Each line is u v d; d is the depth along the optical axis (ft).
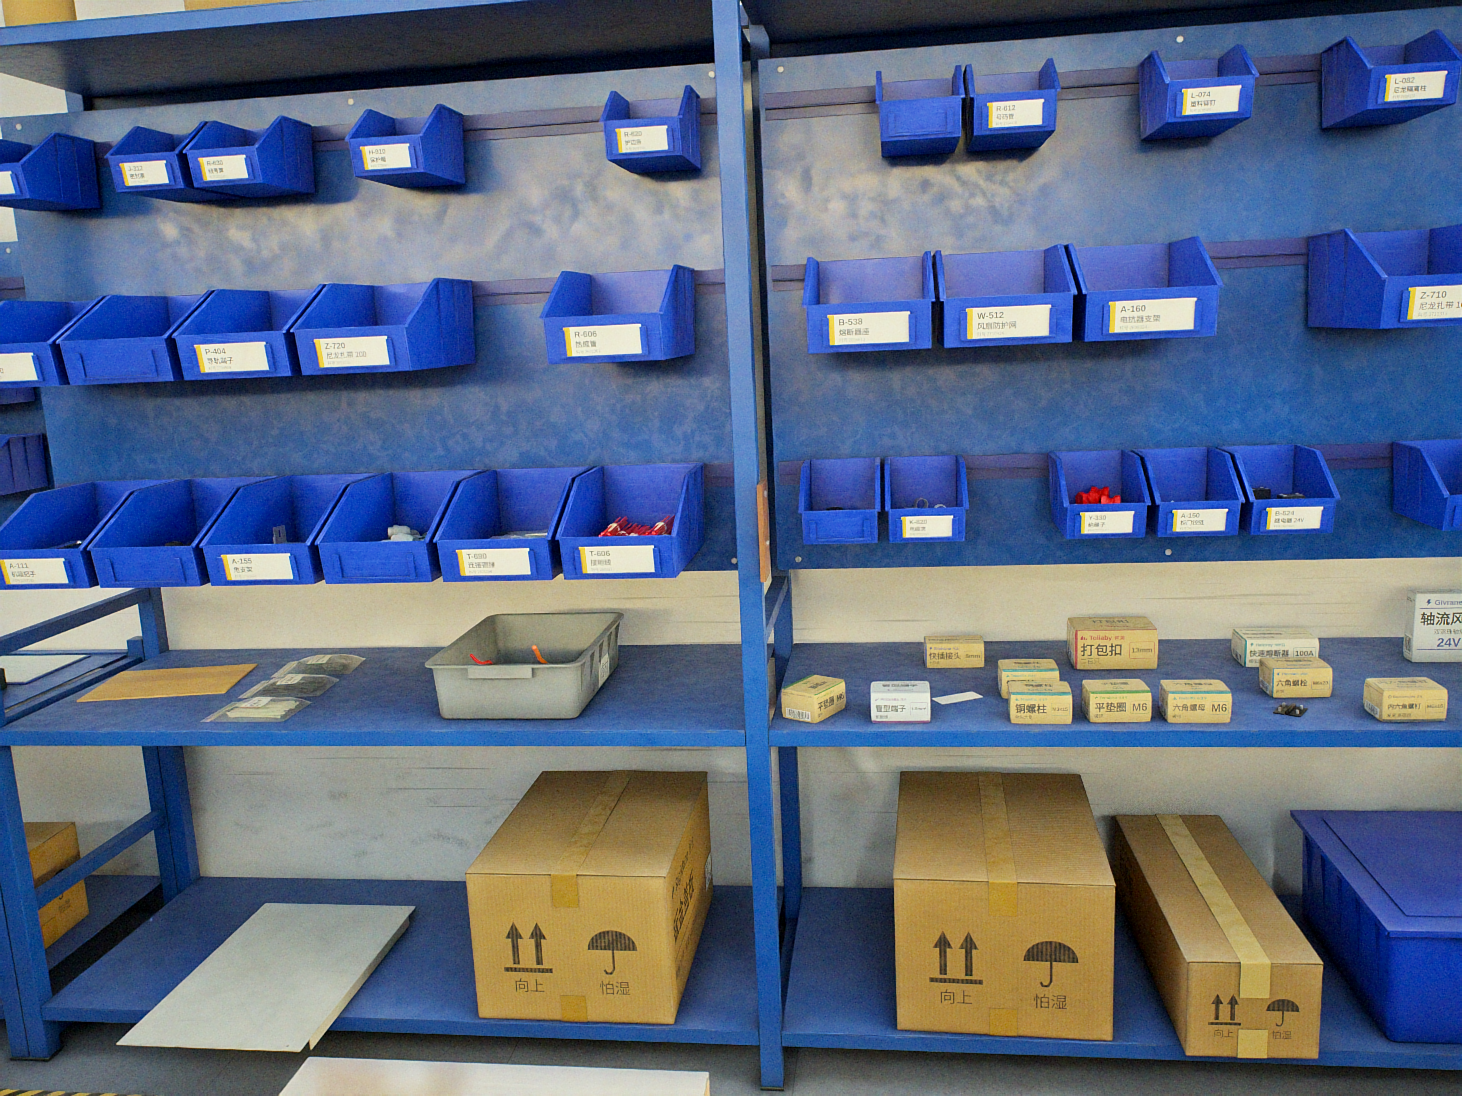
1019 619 8.634
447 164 7.043
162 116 7.536
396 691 7.969
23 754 9.919
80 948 9.445
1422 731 6.396
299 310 6.727
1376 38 6.578
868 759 8.983
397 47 7.519
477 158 7.333
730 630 8.929
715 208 7.207
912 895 6.996
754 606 6.733
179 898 9.349
